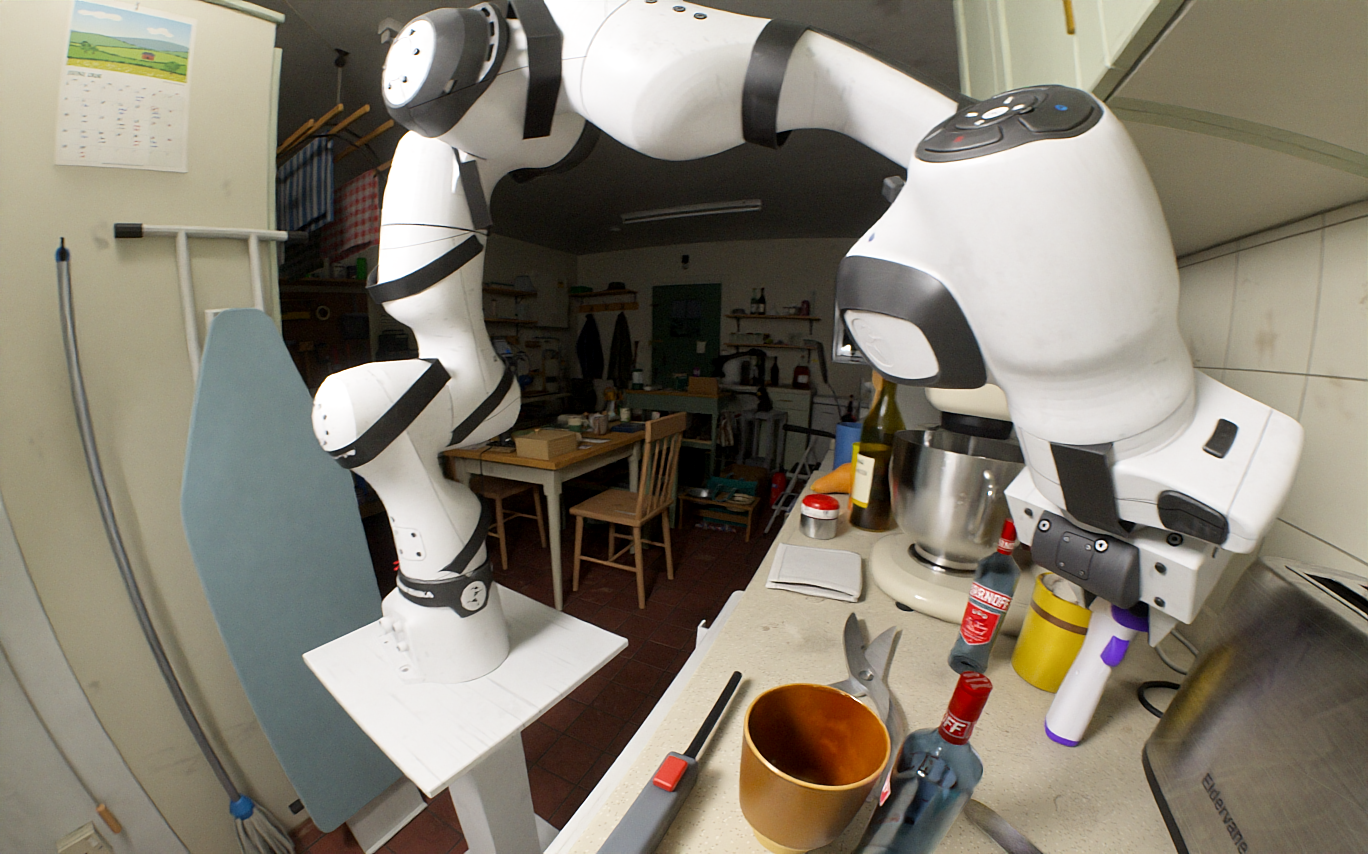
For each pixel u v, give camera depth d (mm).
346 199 1633
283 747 787
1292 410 227
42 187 385
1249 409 101
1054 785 240
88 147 416
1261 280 250
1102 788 225
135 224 531
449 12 231
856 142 1993
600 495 2444
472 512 528
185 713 694
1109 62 155
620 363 5500
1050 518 205
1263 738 122
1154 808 194
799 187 2793
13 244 375
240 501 716
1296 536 218
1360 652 76
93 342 536
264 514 758
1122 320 106
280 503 786
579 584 2456
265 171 721
